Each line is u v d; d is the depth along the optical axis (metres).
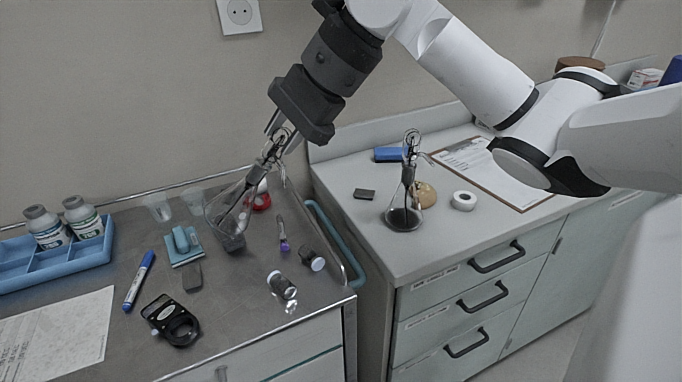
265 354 0.556
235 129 0.831
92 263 0.637
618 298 0.089
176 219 0.752
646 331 0.072
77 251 0.674
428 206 0.783
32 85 0.621
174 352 0.503
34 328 0.539
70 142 0.695
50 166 0.702
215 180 0.880
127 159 0.760
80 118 0.680
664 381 0.061
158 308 0.540
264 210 0.769
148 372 0.480
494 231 0.720
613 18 1.215
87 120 0.687
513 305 1.022
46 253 0.653
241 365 0.543
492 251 0.768
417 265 0.650
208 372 0.516
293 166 0.962
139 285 0.598
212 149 0.832
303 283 0.599
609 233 1.050
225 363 0.522
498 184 0.851
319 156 0.958
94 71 0.649
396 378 0.928
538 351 1.415
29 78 0.614
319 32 0.419
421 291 0.724
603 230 1.012
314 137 0.478
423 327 0.826
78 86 0.651
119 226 0.738
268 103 0.831
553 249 0.921
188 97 0.746
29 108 0.636
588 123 0.322
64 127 0.676
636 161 0.267
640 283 0.084
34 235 0.637
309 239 0.689
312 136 0.476
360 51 0.405
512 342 1.229
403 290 0.689
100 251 0.672
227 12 0.684
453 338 0.954
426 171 0.916
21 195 0.707
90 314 0.558
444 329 0.890
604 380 0.070
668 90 0.256
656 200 1.076
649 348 0.068
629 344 0.072
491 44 1.036
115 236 0.712
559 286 1.117
